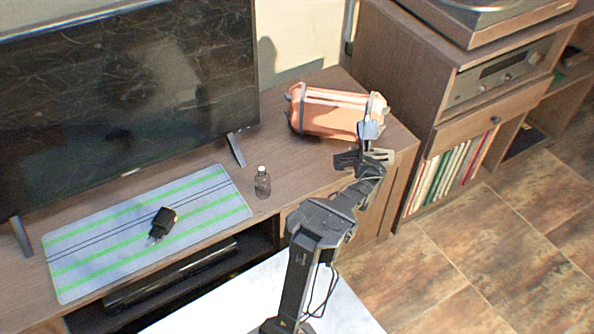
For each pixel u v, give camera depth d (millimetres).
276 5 1319
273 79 1516
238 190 1154
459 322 1534
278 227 1202
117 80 924
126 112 988
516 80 1445
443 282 1630
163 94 1008
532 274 1659
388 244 1728
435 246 1728
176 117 1073
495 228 1788
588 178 1972
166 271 1169
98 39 845
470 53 1163
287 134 1291
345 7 1469
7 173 934
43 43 798
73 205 1111
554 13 1246
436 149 1380
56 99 881
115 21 840
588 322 1545
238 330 1036
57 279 979
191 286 1197
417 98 1319
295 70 1543
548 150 2078
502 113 1463
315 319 1058
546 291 1616
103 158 1040
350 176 1205
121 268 999
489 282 1634
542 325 1534
